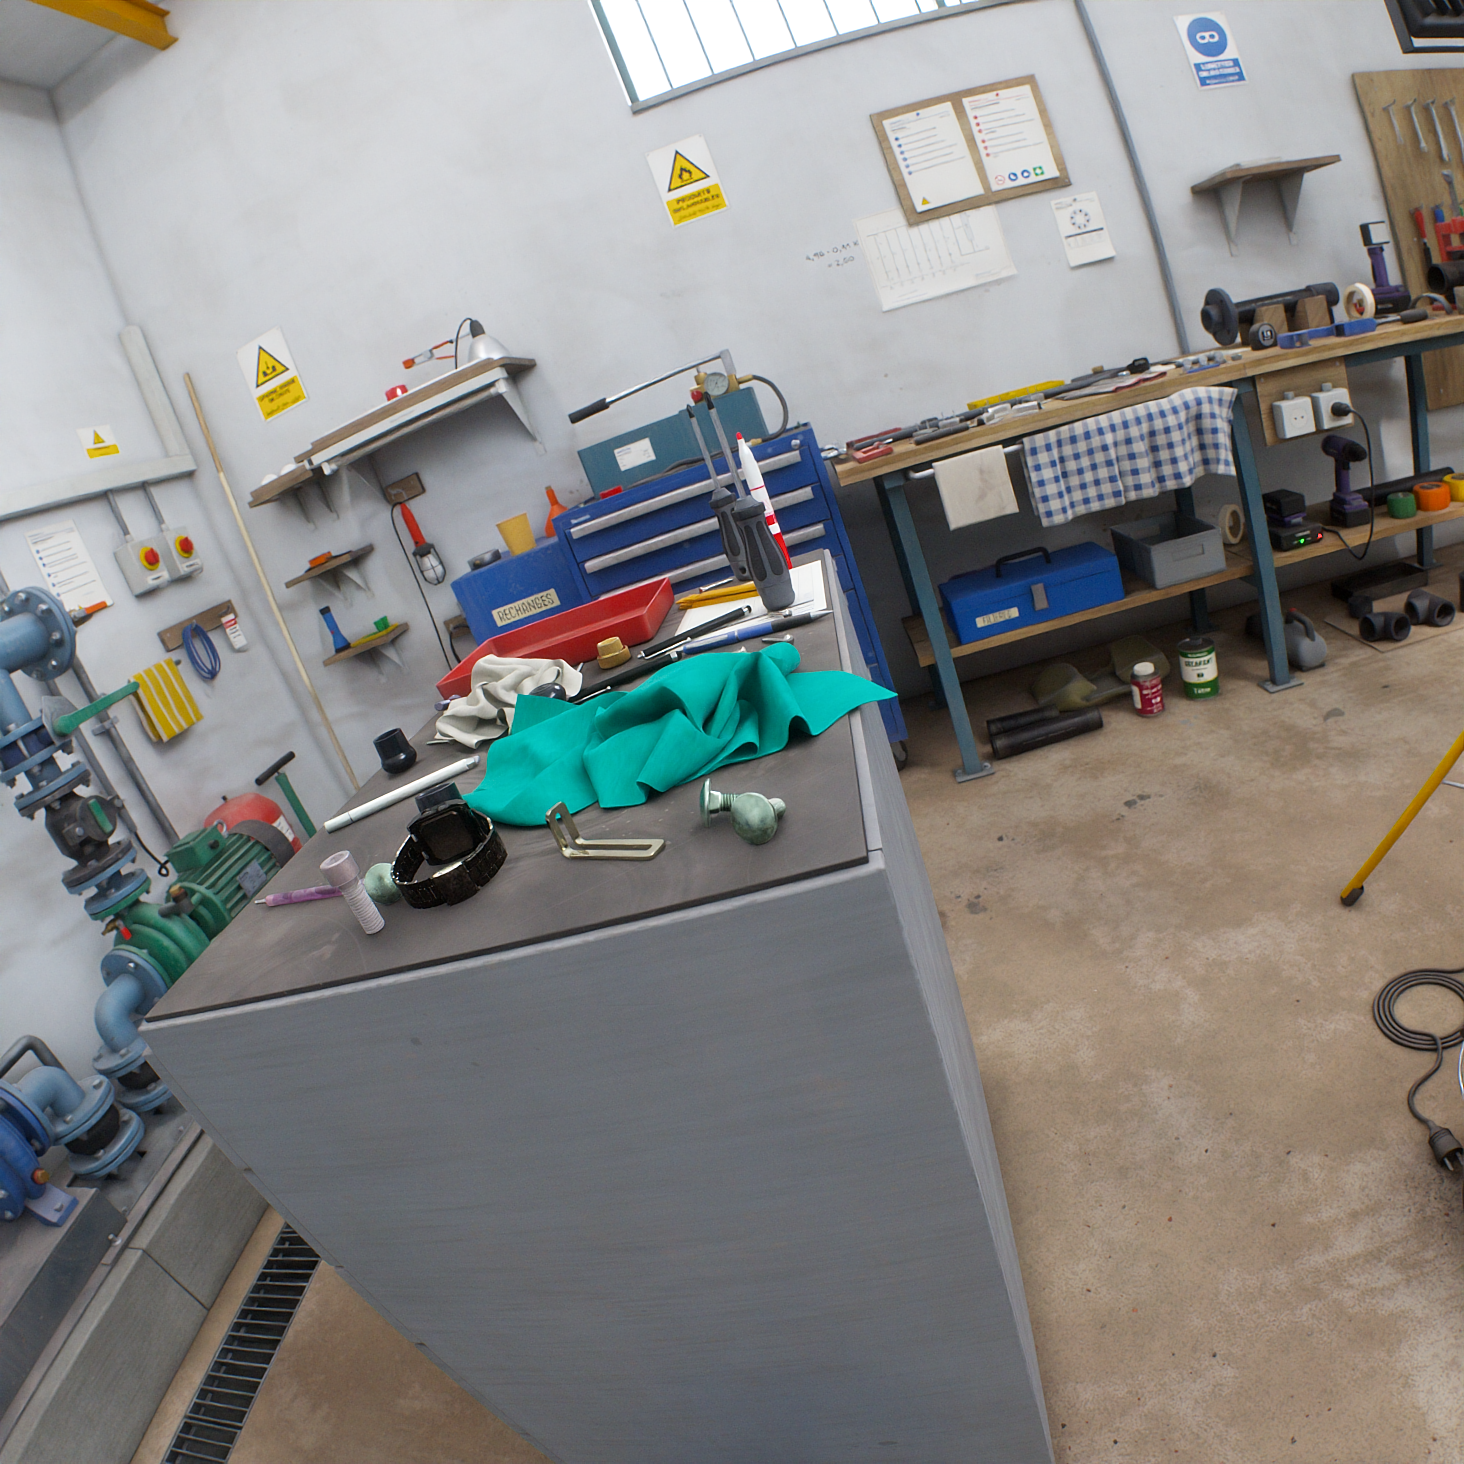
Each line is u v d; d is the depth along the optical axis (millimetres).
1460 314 1566
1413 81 1719
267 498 2487
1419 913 1183
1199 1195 946
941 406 2401
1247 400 2287
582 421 2498
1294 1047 1082
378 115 2102
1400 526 1863
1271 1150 955
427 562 2640
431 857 478
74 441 2127
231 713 2625
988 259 2201
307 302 2366
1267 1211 882
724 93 2048
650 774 453
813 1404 548
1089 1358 813
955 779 2196
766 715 503
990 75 1960
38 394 1995
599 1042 389
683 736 464
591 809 485
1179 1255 884
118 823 2057
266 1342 1187
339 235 2271
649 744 493
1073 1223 988
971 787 2130
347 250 2292
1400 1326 671
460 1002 386
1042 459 1734
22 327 1939
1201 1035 1179
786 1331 497
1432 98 1730
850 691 516
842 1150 411
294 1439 975
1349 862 1362
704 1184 431
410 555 2716
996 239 2171
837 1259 455
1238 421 1784
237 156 2153
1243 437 1796
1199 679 2071
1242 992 1218
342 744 3043
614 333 2377
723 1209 440
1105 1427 730
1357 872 1332
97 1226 1181
